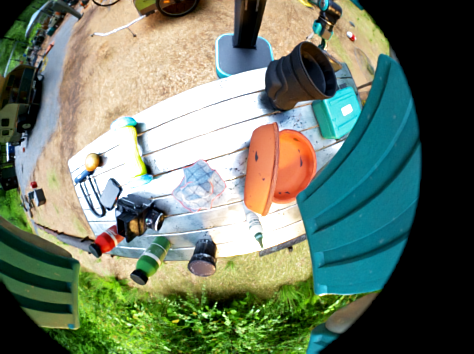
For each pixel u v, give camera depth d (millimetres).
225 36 720
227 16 886
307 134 313
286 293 726
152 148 419
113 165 464
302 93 173
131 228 324
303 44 131
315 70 169
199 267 319
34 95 2135
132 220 325
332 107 224
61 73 1541
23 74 1047
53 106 1654
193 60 1043
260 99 334
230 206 389
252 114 345
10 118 1117
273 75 207
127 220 315
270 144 183
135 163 365
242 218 385
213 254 358
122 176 460
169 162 412
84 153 501
